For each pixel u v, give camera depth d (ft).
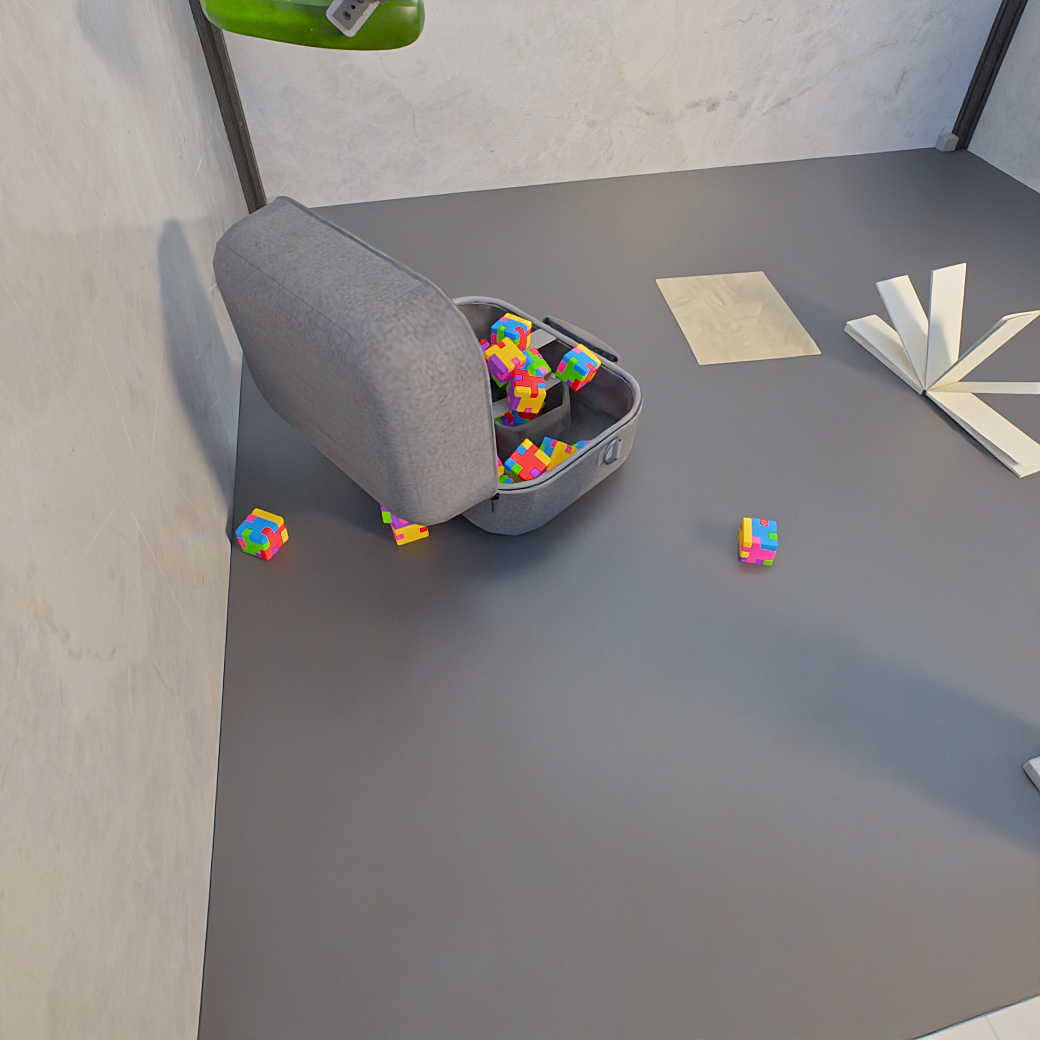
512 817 1.855
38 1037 1.026
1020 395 3.112
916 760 1.979
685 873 1.771
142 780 1.463
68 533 1.326
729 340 3.349
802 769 1.956
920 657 2.203
